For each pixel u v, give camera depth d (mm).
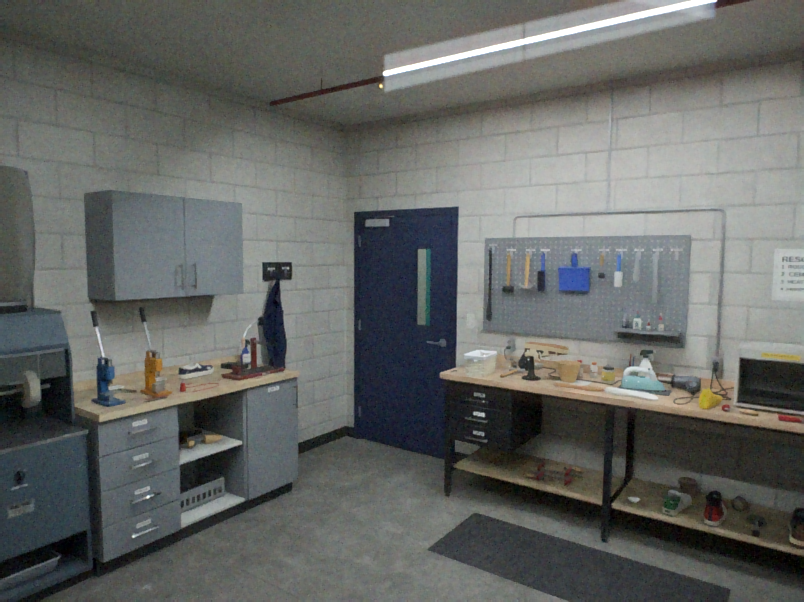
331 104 4395
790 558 3183
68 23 2870
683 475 3640
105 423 2876
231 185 4124
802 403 2854
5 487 2551
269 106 4372
